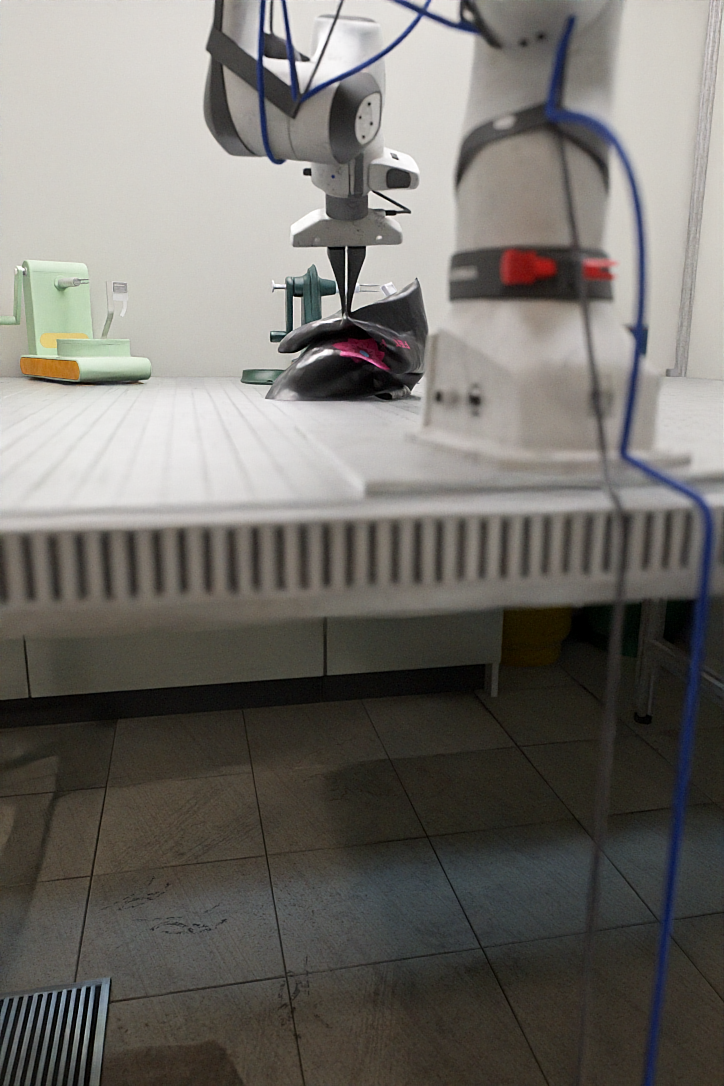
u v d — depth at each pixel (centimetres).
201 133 158.8
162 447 67.6
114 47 152.5
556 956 129.1
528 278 56.2
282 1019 116.8
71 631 47.1
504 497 49.4
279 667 204.1
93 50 151.9
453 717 209.0
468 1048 112.4
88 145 155.4
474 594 51.7
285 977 124.8
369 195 167.8
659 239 182.4
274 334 151.2
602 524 47.9
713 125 176.0
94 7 150.3
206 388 136.4
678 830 50.4
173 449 66.6
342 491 49.8
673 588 54.5
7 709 199.7
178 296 165.0
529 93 60.0
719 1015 118.3
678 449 56.4
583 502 48.8
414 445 63.0
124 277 162.1
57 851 153.9
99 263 160.6
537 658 240.8
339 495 49.0
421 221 171.1
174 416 91.9
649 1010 119.0
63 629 47.0
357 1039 113.6
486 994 121.6
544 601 52.8
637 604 242.4
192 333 167.2
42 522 42.4
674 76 174.6
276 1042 113.1
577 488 51.5
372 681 217.8
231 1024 115.9
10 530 41.2
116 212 159.1
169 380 156.9
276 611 49.3
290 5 156.7
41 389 130.5
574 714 211.3
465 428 60.7
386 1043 113.0
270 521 43.7
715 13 171.2
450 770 183.7
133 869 148.9
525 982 123.9
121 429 79.5
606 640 252.4
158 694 206.6
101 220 158.9
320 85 85.7
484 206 59.0
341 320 115.7
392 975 125.0
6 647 189.2
